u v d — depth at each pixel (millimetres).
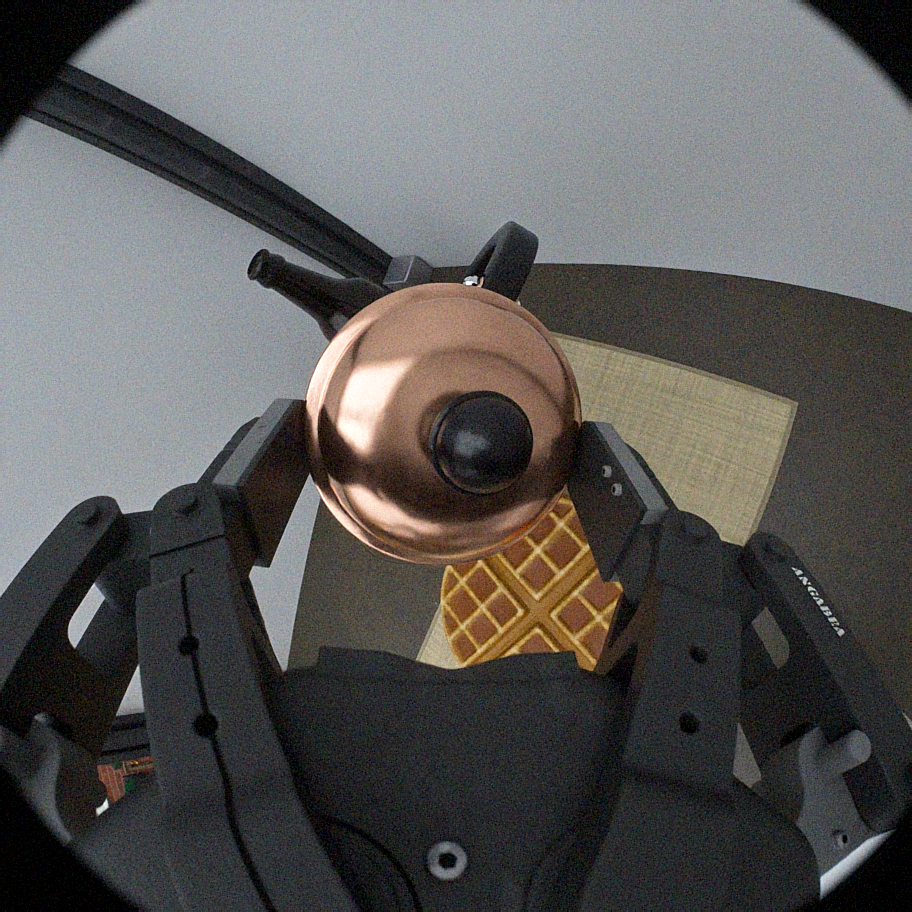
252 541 67
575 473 102
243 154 247
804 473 210
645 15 88
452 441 66
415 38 128
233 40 123
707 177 170
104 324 232
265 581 432
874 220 125
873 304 185
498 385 84
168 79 145
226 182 249
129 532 50
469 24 116
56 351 202
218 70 146
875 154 90
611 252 293
